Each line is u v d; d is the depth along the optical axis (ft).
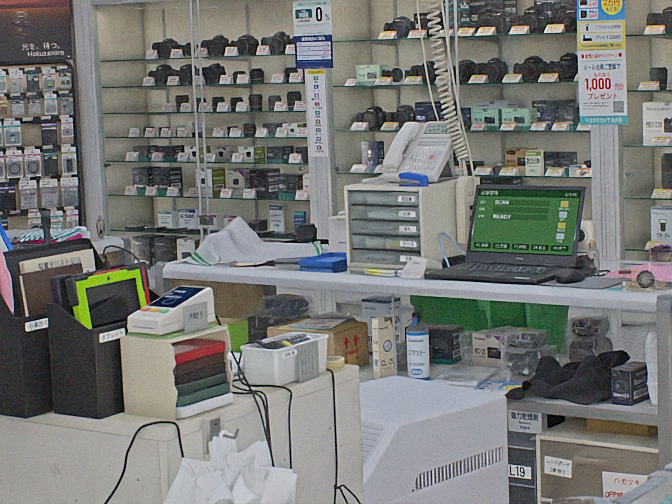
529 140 23.703
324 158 24.129
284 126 25.065
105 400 10.409
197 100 26.071
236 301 18.737
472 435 13.705
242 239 17.840
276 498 10.351
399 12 24.716
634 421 14.530
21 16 26.420
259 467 10.371
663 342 14.261
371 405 13.838
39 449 10.752
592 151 21.586
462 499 13.679
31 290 10.713
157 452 10.133
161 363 10.256
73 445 10.560
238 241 17.845
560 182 23.496
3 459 10.972
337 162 24.473
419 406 13.726
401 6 24.682
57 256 11.011
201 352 10.431
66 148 26.492
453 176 17.082
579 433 15.233
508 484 14.080
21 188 26.326
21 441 10.844
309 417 11.292
